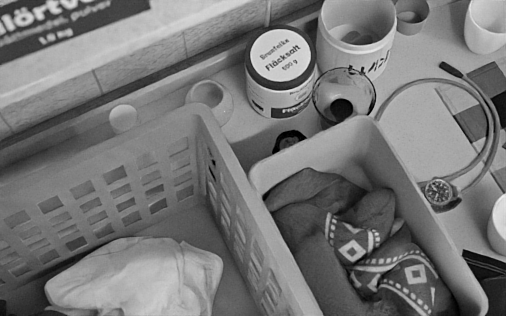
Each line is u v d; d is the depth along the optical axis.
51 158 1.195
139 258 1.029
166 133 0.959
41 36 0.714
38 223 0.995
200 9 0.743
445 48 1.243
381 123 1.196
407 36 1.255
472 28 1.166
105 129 1.211
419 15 1.266
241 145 1.191
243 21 1.277
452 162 1.166
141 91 1.195
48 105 1.227
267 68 1.118
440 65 1.222
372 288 1.029
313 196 1.119
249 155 1.184
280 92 1.121
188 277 1.051
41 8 0.681
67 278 1.024
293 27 1.144
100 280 1.012
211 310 1.075
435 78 1.216
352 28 1.260
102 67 1.206
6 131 1.235
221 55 1.214
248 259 1.018
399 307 1.012
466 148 1.174
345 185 1.136
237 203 0.945
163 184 1.059
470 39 1.193
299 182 1.086
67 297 1.011
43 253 1.064
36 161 1.194
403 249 1.026
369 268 1.024
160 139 0.964
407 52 1.243
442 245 0.987
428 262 1.030
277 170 1.060
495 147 1.164
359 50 1.128
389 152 1.026
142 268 1.013
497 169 1.157
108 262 1.043
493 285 1.048
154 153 1.191
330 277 1.000
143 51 1.220
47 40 0.723
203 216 1.144
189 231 1.135
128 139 0.936
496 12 1.215
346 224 1.053
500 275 1.087
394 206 1.063
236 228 1.012
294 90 1.122
